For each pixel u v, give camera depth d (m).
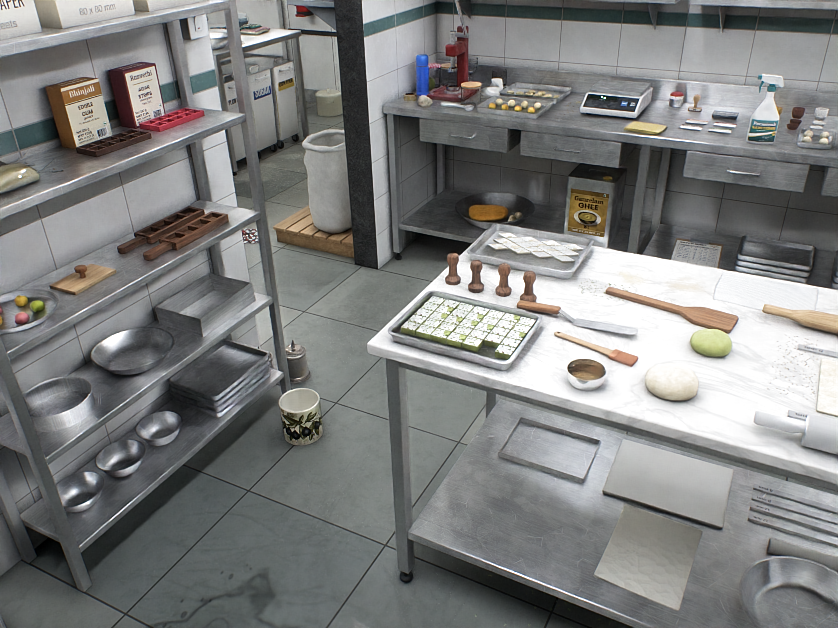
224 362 2.815
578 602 1.892
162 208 2.515
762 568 1.898
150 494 2.548
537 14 3.712
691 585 1.911
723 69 3.437
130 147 2.090
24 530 2.258
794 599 1.866
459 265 2.113
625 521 2.098
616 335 1.771
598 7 3.564
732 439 1.437
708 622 1.817
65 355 2.292
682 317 1.837
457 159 4.306
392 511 2.452
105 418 2.127
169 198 2.533
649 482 2.219
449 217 4.033
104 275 2.124
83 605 2.162
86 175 1.895
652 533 2.058
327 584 2.204
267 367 2.822
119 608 2.150
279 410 2.937
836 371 1.616
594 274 2.046
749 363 1.658
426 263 4.042
